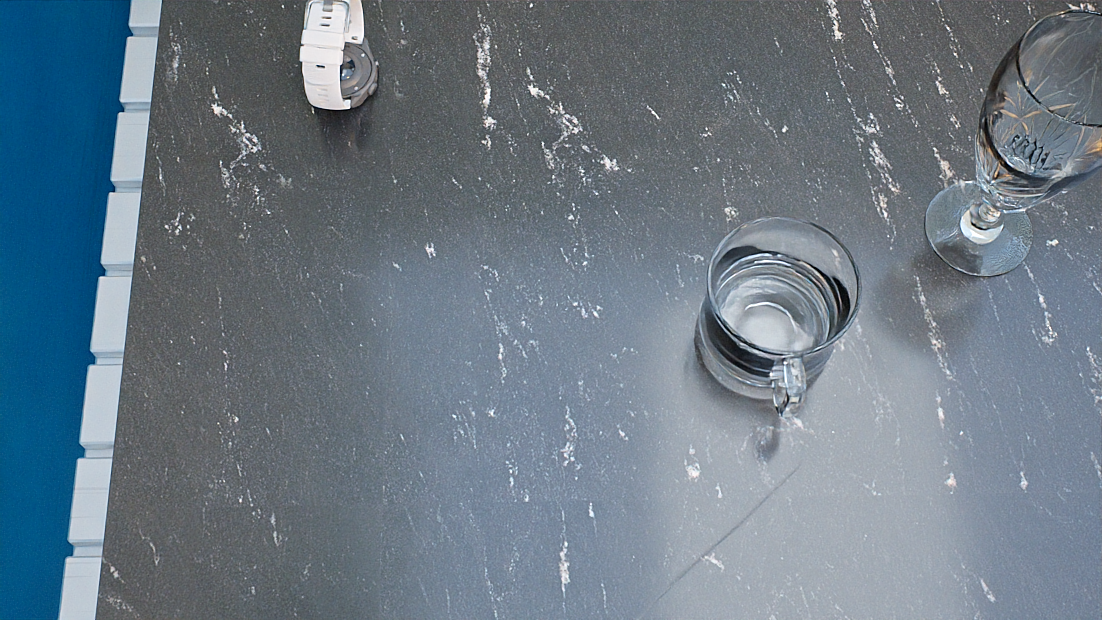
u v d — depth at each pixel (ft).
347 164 2.888
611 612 2.535
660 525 2.599
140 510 2.600
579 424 2.674
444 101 2.949
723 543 2.587
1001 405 2.698
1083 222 2.854
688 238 2.830
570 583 2.555
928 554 2.583
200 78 2.965
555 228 2.836
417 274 2.793
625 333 2.748
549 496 2.618
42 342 4.282
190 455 2.642
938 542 2.592
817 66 2.993
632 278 2.794
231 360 2.717
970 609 2.544
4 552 3.965
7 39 4.024
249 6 3.037
